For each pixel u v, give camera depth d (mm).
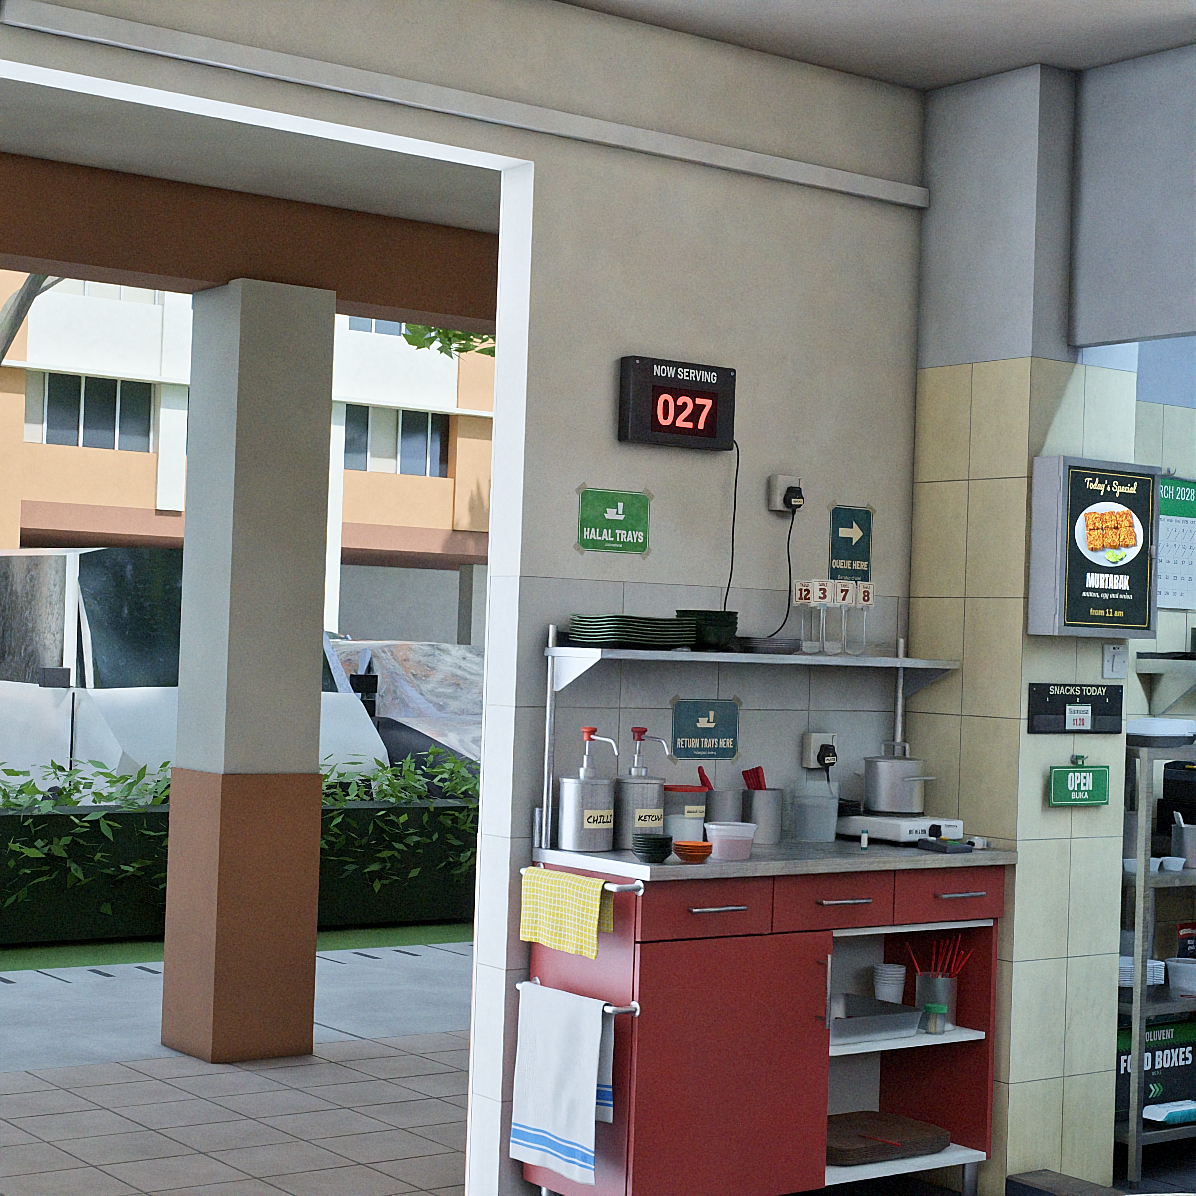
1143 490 5564
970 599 5588
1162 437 6369
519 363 5061
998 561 5515
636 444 5225
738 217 5409
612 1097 4771
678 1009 4780
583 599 5135
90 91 4522
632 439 5157
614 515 5187
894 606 5733
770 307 5473
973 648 5573
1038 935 5482
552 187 5075
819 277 5570
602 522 5166
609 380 5177
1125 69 5414
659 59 5260
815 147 5559
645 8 5112
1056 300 5507
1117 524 5506
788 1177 4972
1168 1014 5933
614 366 5185
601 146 5158
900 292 5739
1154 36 5198
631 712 5221
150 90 4497
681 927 4784
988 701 5525
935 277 5732
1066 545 5394
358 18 4767
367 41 4780
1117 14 5031
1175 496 6384
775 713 5491
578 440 5124
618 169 5189
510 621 5050
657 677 5267
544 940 4871
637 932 4725
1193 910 6463
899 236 5736
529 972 5050
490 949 5064
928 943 5566
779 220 5489
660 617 5272
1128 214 5389
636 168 5220
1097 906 5612
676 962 4776
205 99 4557
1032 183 5472
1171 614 6396
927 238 5761
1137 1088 5634
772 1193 4944
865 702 5673
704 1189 4826
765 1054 4929
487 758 5104
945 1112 5496
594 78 5145
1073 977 5560
